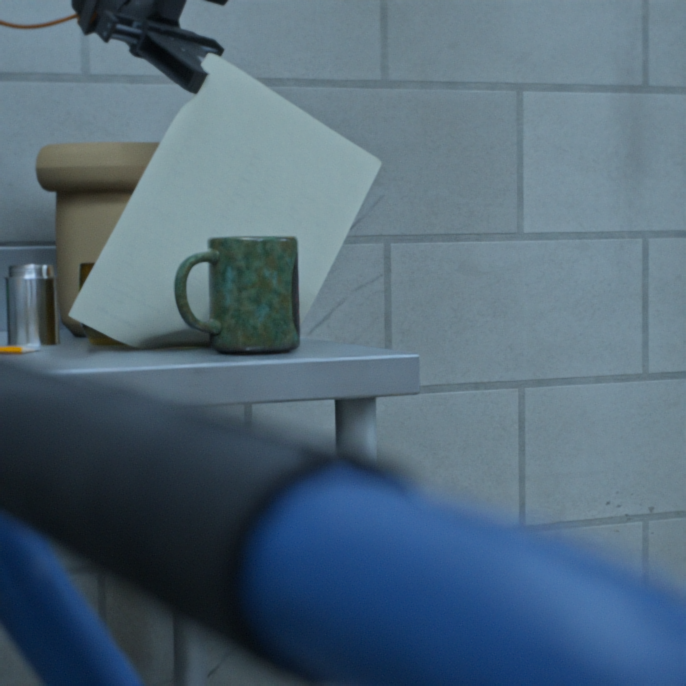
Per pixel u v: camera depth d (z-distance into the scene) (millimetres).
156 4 1908
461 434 2526
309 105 2391
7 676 2291
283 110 1885
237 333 1766
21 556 580
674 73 2617
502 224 2524
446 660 188
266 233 1864
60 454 316
